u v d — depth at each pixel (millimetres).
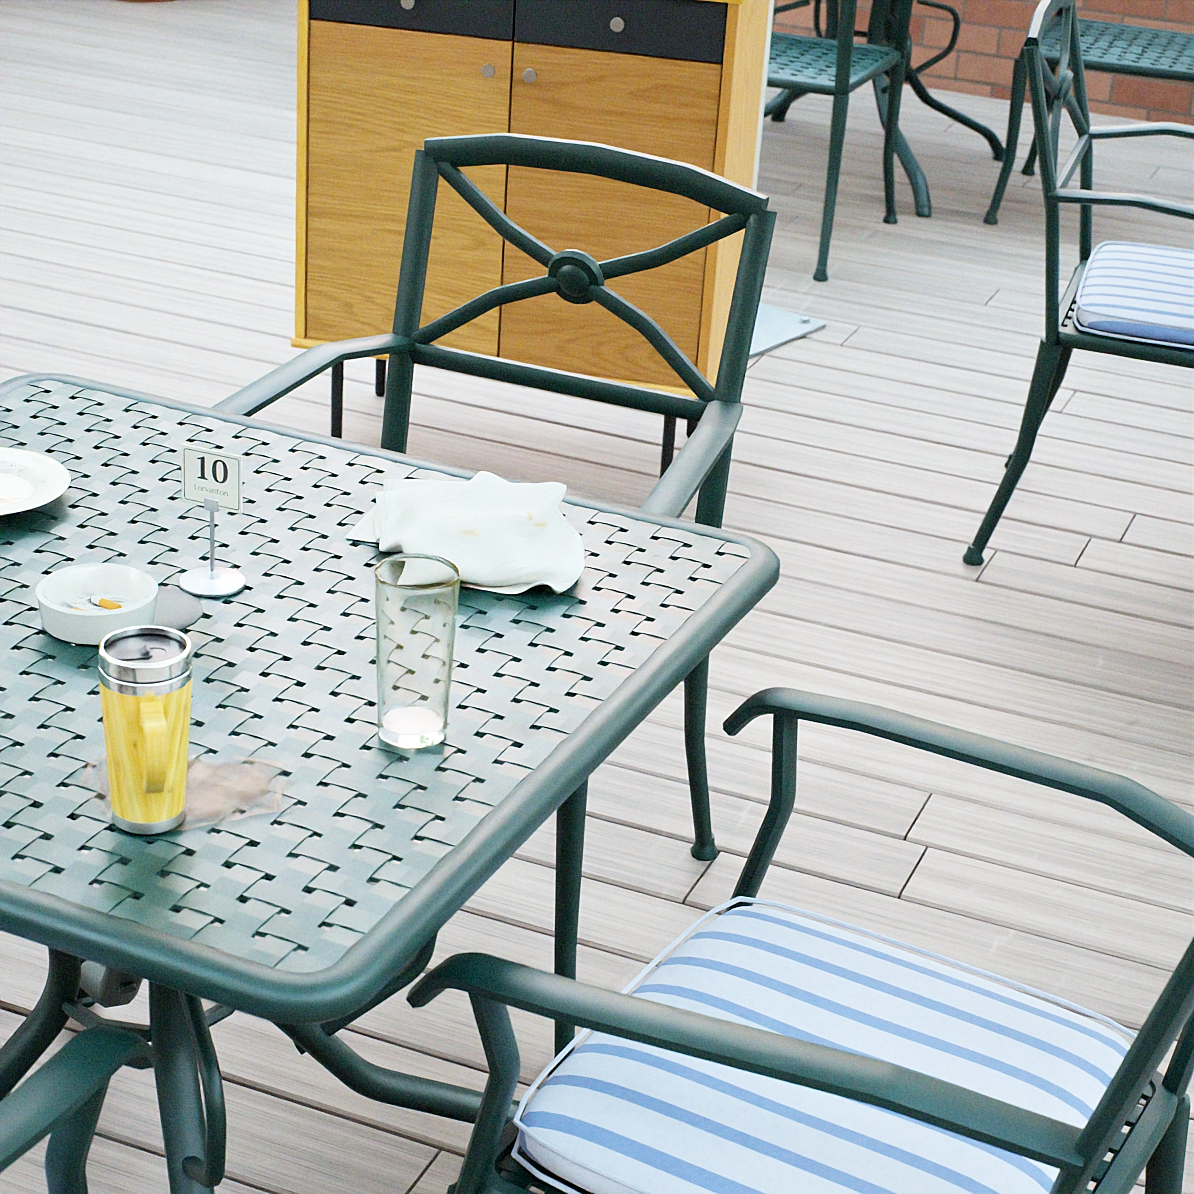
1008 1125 1661
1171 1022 1575
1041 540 4250
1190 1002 1568
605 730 2003
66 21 7366
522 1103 1966
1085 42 5995
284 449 2511
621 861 3198
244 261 5379
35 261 5287
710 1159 1907
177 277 5251
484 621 2173
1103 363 5122
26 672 2038
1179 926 3140
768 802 3366
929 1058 2043
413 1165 2613
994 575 4102
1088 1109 2006
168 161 6060
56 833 1808
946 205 6144
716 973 2139
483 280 4192
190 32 7339
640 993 2118
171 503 2366
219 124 6410
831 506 4330
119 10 7546
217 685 2033
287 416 4557
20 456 2403
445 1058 2795
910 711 3635
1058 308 3946
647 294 4142
